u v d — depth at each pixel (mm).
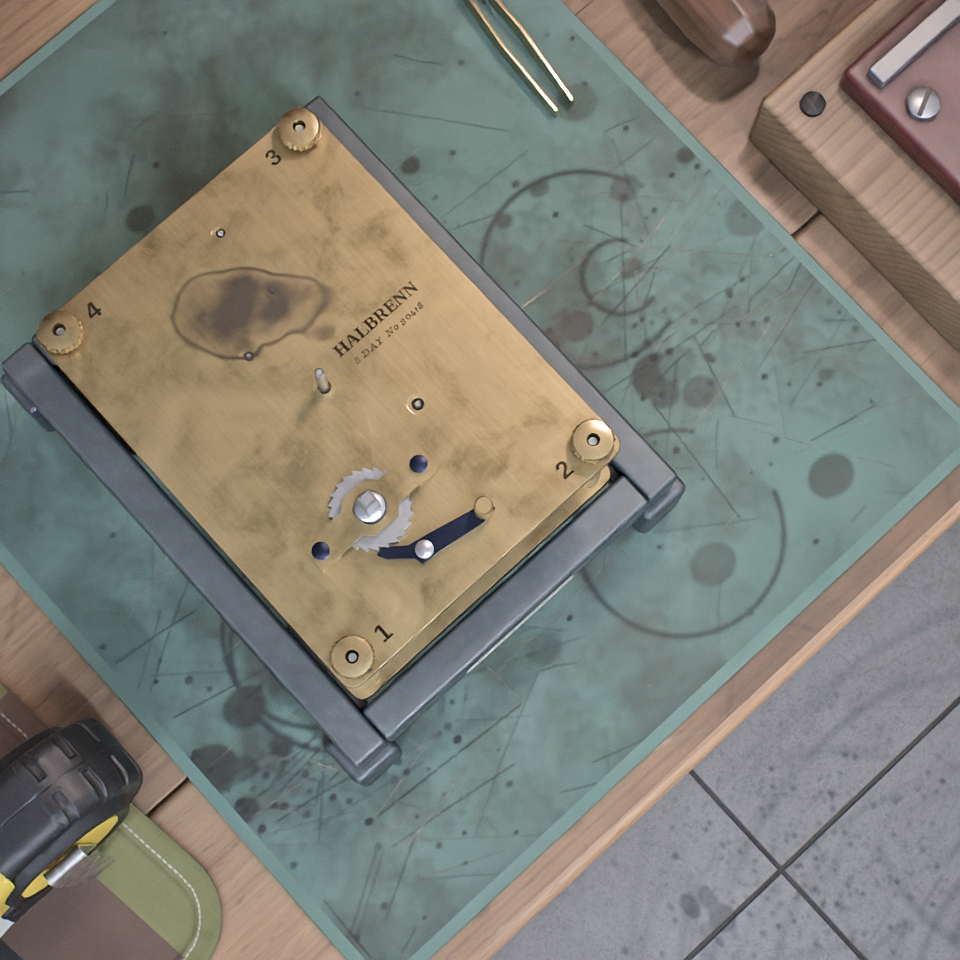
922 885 1581
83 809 638
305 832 700
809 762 1599
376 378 626
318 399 624
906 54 695
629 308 737
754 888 1580
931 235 703
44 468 725
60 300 737
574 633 714
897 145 710
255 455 621
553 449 621
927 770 1598
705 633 714
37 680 712
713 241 742
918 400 731
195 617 715
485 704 709
